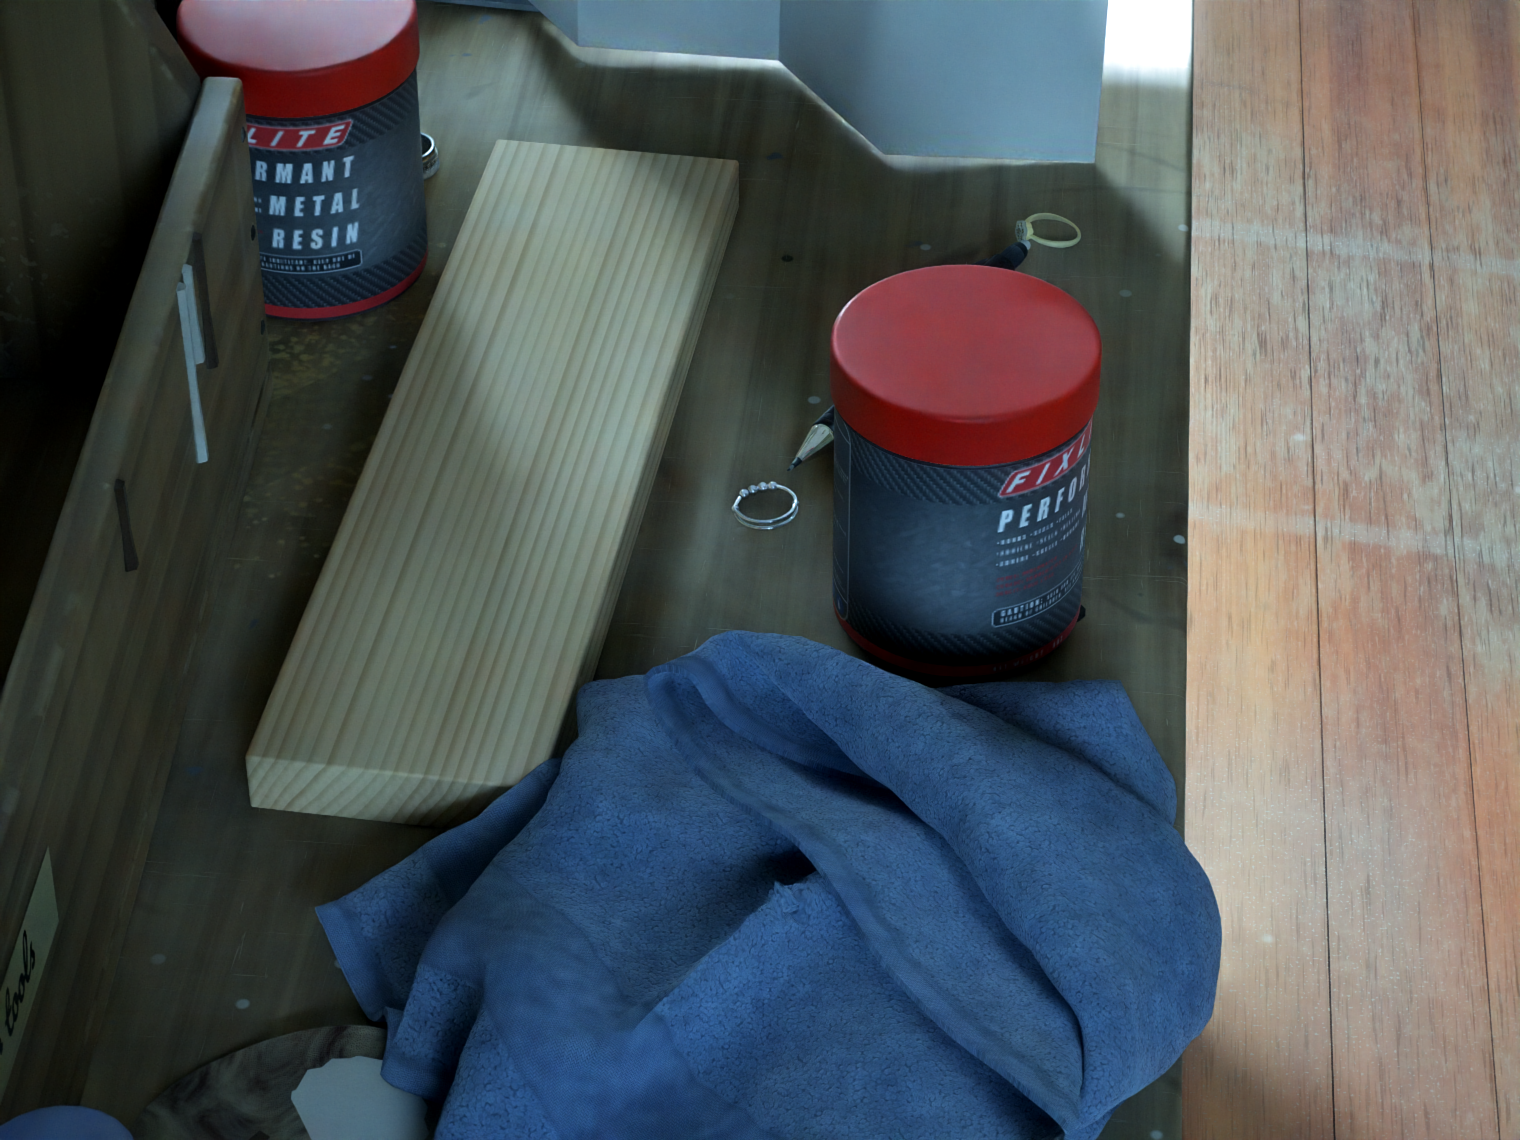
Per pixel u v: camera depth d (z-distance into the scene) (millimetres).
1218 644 2445
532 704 1063
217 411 1118
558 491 1139
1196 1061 2157
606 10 1359
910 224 1285
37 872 913
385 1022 993
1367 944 2231
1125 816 997
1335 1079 2146
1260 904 2257
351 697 1065
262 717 1058
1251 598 2481
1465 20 3053
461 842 1023
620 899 989
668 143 1325
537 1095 931
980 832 981
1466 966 2217
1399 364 2685
